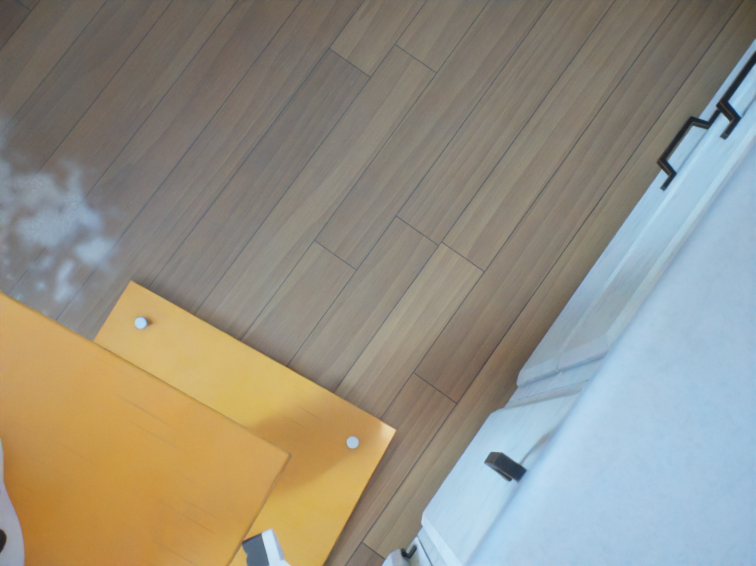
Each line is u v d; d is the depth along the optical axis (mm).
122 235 1648
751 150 753
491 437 1260
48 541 649
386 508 1587
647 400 702
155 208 1655
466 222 1653
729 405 702
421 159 1668
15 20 1699
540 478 698
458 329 1628
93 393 662
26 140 1670
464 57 1693
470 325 1628
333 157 1668
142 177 1662
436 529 1171
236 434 658
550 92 1685
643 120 1678
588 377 967
